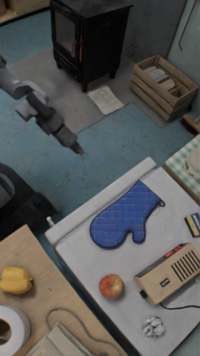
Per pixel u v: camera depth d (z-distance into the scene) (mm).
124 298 734
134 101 2242
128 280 760
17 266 824
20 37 2539
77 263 768
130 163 1940
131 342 677
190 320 719
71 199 1754
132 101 2239
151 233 838
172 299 745
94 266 770
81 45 1748
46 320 745
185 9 1713
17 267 758
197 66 1951
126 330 691
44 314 764
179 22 1827
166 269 723
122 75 2388
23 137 1945
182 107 2143
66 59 2050
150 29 2060
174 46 2011
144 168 956
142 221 829
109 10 1603
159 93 2014
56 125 880
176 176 942
